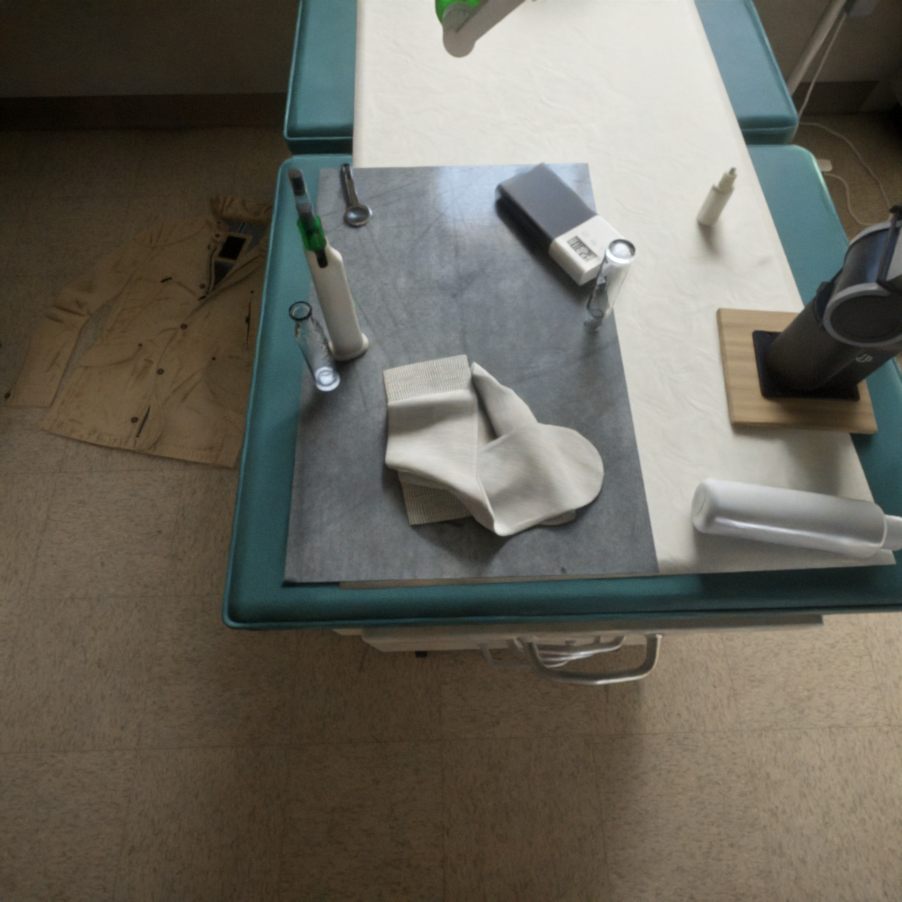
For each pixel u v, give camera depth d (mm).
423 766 1109
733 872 1040
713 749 1120
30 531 1298
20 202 1702
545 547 507
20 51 1617
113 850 1054
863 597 495
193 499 1328
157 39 1597
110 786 1095
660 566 502
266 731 1133
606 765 1109
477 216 664
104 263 1592
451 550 506
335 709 1149
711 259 641
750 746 1122
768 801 1084
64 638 1204
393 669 1179
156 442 1378
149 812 1078
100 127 1826
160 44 1609
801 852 1052
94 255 1621
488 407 546
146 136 1815
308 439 549
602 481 530
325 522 516
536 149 711
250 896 1026
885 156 1776
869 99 1821
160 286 1560
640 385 576
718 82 761
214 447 1373
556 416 559
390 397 565
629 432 552
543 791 1091
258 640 1203
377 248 644
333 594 493
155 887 1031
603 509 521
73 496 1331
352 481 532
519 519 514
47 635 1207
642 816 1075
